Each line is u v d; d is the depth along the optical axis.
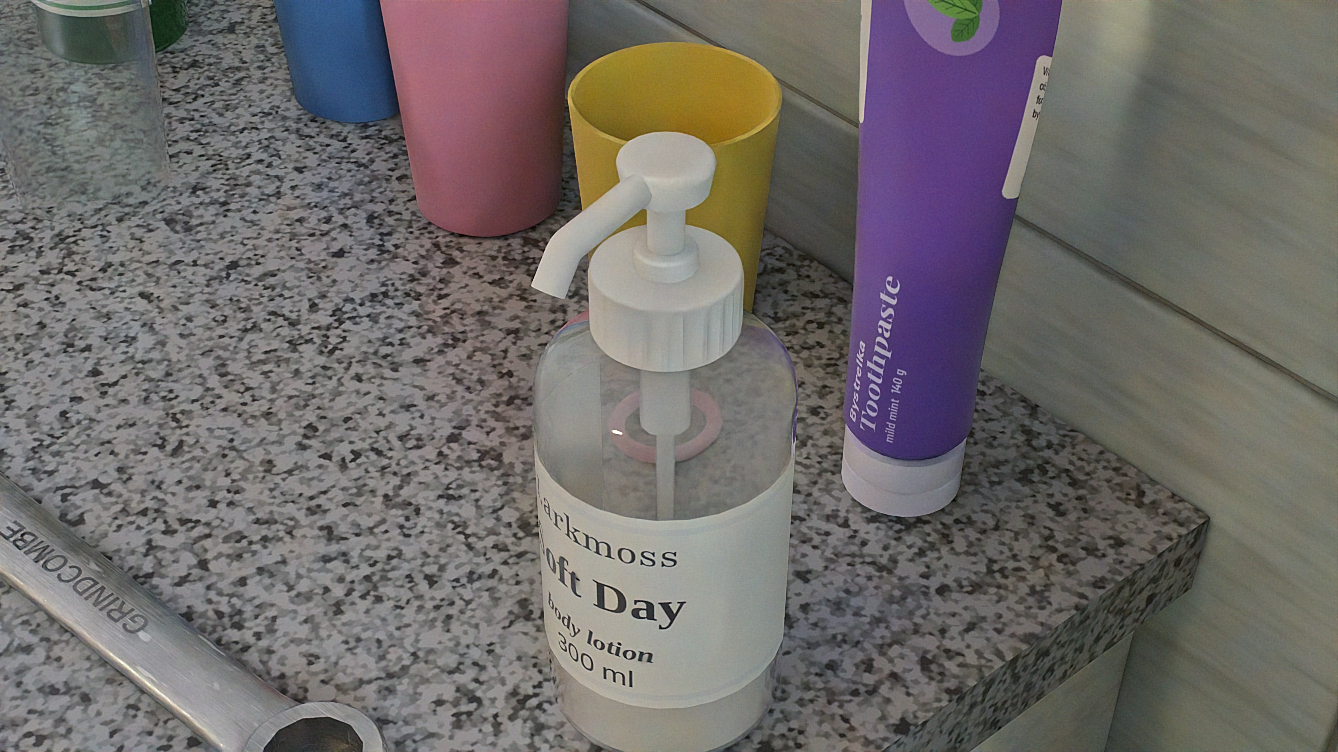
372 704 0.470
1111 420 0.544
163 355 0.584
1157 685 0.578
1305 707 0.529
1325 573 0.501
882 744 0.460
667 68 0.577
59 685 0.474
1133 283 0.518
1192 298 0.499
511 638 0.488
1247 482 0.510
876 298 0.486
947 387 0.493
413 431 0.555
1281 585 0.517
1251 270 0.478
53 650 0.484
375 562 0.510
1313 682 0.522
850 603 0.499
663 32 0.644
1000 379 0.577
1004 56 0.435
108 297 0.609
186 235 0.638
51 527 0.507
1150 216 0.498
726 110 0.579
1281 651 0.528
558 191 0.644
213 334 0.593
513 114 0.601
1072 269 0.531
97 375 0.576
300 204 0.653
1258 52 0.448
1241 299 0.485
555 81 0.608
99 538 0.518
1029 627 0.492
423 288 0.613
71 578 0.491
